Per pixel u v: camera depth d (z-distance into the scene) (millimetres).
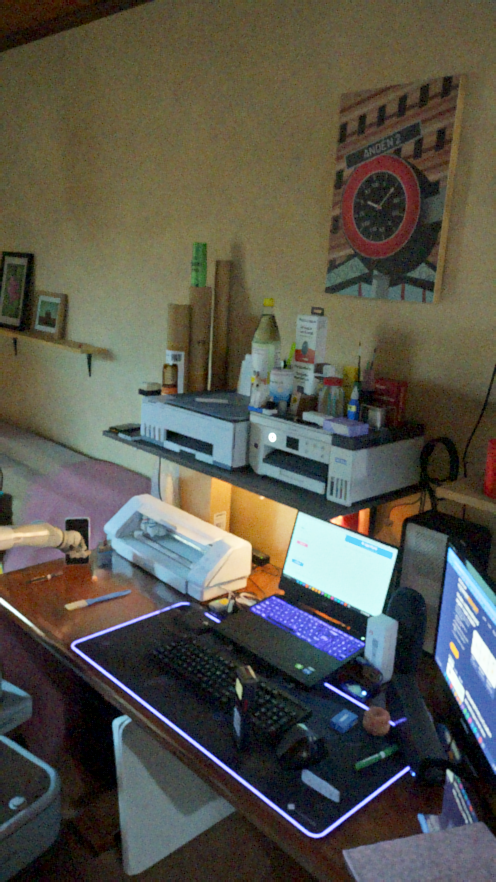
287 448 1946
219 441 2080
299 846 1312
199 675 1764
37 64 3268
